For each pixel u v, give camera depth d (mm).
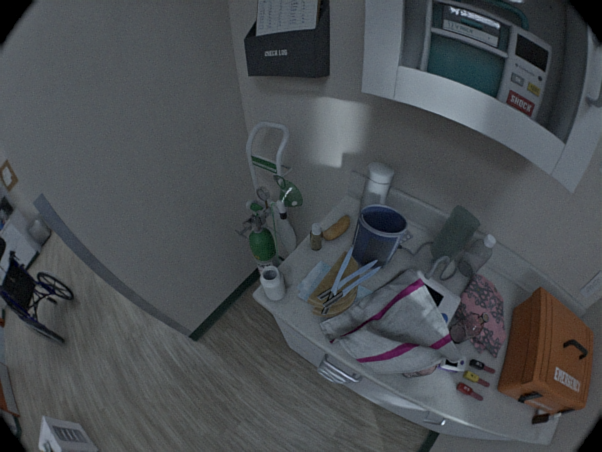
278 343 1165
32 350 681
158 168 592
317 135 637
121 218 541
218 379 1002
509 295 394
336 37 380
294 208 986
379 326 380
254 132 677
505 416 189
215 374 1022
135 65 350
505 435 153
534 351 199
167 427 738
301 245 554
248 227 774
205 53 499
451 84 188
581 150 82
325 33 369
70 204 363
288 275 496
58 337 808
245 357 1104
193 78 525
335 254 531
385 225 493
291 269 507
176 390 921
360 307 424
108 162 432
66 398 576
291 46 402
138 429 669
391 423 787
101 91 310
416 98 235
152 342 1117
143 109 450
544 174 246
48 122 210
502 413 198
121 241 568
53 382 604
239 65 609
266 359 1099
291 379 1017
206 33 452
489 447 264
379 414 837
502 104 154
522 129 150
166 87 471
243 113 771
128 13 220
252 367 1064
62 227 354
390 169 488
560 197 229
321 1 315
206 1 364
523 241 364
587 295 192
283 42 403
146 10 254
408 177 530
